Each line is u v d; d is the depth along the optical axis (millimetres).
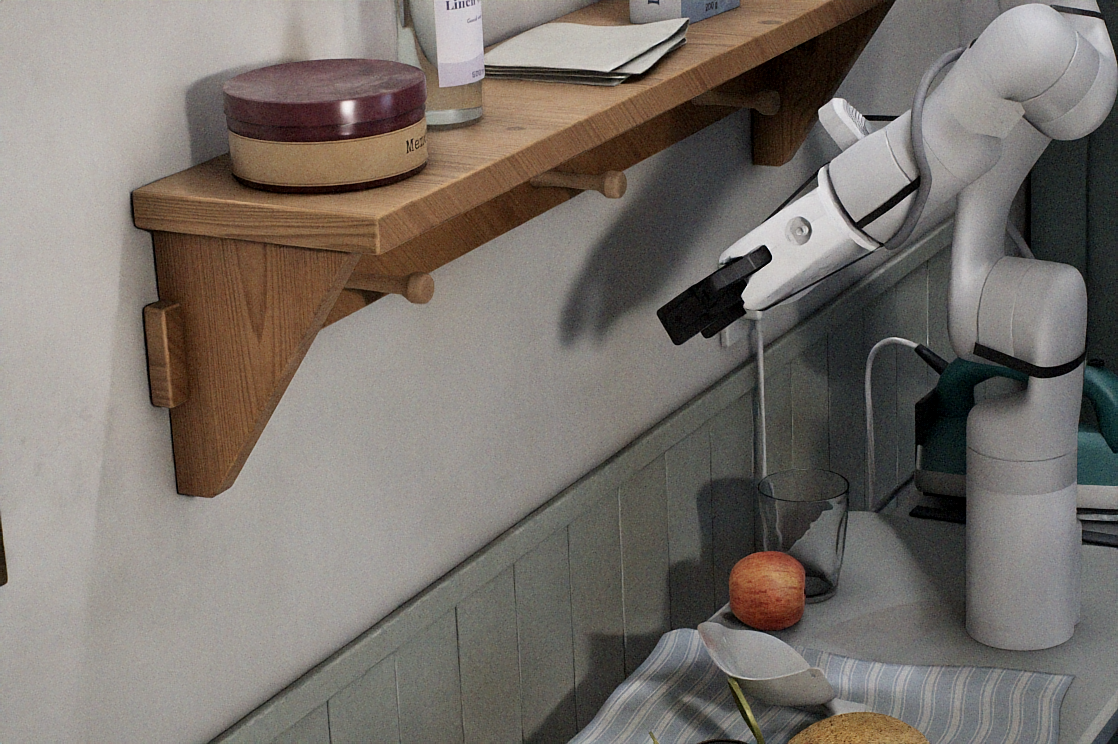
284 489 1970
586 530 2393
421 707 2171
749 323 2644
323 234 1700
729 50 2101
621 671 2488
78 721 1785
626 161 2348
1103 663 2259
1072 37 1891
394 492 2107
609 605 2451
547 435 2320
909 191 1949
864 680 2245
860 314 2907
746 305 2005
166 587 1855
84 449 1757
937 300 3114
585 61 2019
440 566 2184
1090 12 1943
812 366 2807
